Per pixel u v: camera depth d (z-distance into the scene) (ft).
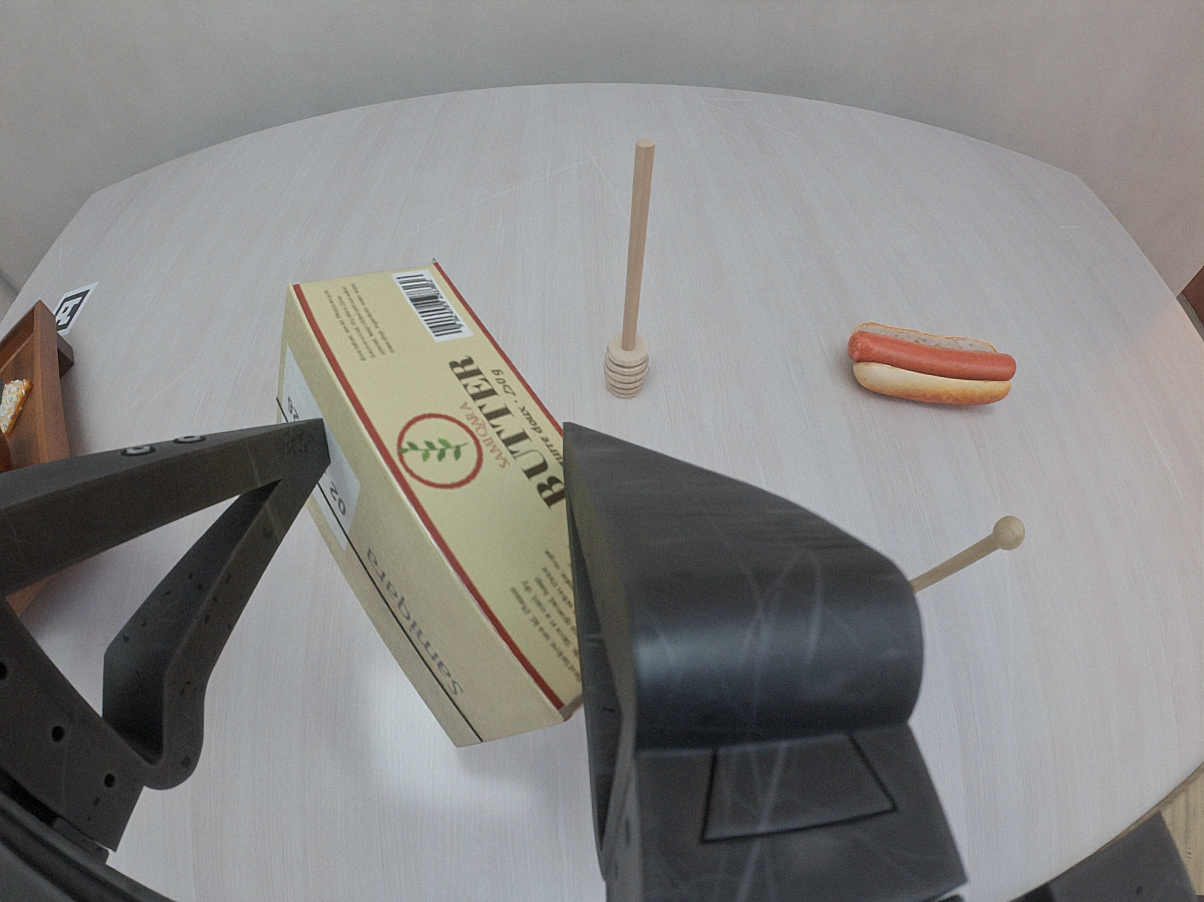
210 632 0.215
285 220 1.269
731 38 1.900
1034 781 0.587
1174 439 0.947
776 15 1.769
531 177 1.324
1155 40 1.152
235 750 0.625
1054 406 0.980
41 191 1.829
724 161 1.393
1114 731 0.602
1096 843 0.494
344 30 1.707
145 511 0.173
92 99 1.509
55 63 1.201
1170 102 1.448
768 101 1.667
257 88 1.852
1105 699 0.638
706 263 1.147
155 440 0.903
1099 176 2.176
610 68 2.059
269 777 0.611
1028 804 0.568
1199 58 1.049
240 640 0.716
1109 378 1.042
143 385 0.979
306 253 1.183
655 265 1.138
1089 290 1.241
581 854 0.590
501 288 1.097
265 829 0.567
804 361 1.009
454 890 0.553
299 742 0.645
